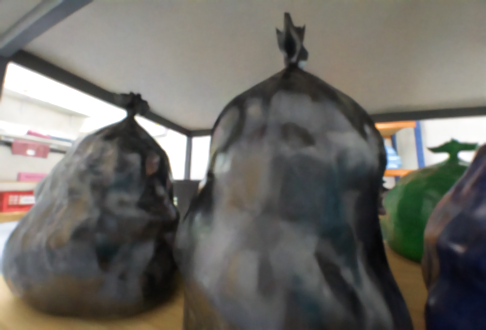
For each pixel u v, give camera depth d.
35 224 0.284
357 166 0.165
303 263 0.137
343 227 0.159
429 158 1.390
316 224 0.156
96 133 0.359
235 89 0.664
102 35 0.410
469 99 0.654
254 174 0.179
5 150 1.795
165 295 0.319
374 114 0.852
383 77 0.554
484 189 0.197
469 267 0.174
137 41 0.432
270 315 0.116
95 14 0.353
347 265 0.148
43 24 0.320
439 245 0.223
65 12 0.298
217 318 0.133
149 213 0.331
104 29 0.392
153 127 2.946
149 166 0.367
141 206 0.333
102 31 0.398
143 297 0.291
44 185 0.335
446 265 0.213
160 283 0.313
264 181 0.172
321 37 0.411
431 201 0.478
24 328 0.251
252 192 0.175
